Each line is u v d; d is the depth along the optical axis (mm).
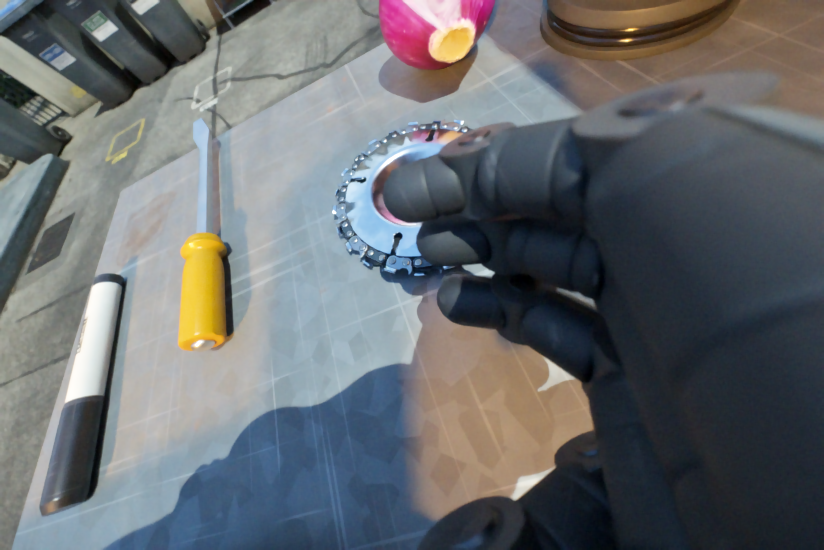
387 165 162
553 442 91
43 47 2676
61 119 3960
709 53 133
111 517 133
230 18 3314
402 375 116
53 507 128
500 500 54
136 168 2316
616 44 146
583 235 51
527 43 180
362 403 117
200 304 146
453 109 176
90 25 2673
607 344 53
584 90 148
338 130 208
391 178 64
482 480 93
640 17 132
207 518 118
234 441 129
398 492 99
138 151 2463
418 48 161
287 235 177
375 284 140
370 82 221
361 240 147
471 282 78
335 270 152
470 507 54
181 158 276
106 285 199
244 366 145
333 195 179
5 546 1114
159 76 3253
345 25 2165
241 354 149
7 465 1311
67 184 2710
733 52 129
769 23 129
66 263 2000
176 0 2891
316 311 145
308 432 119
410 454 103
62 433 145
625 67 146
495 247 67
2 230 2349
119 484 139
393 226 139
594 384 52
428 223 76
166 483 131
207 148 235
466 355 111
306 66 2081
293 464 116
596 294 51
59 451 140
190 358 159
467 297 76
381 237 140
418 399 110
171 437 141
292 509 108
